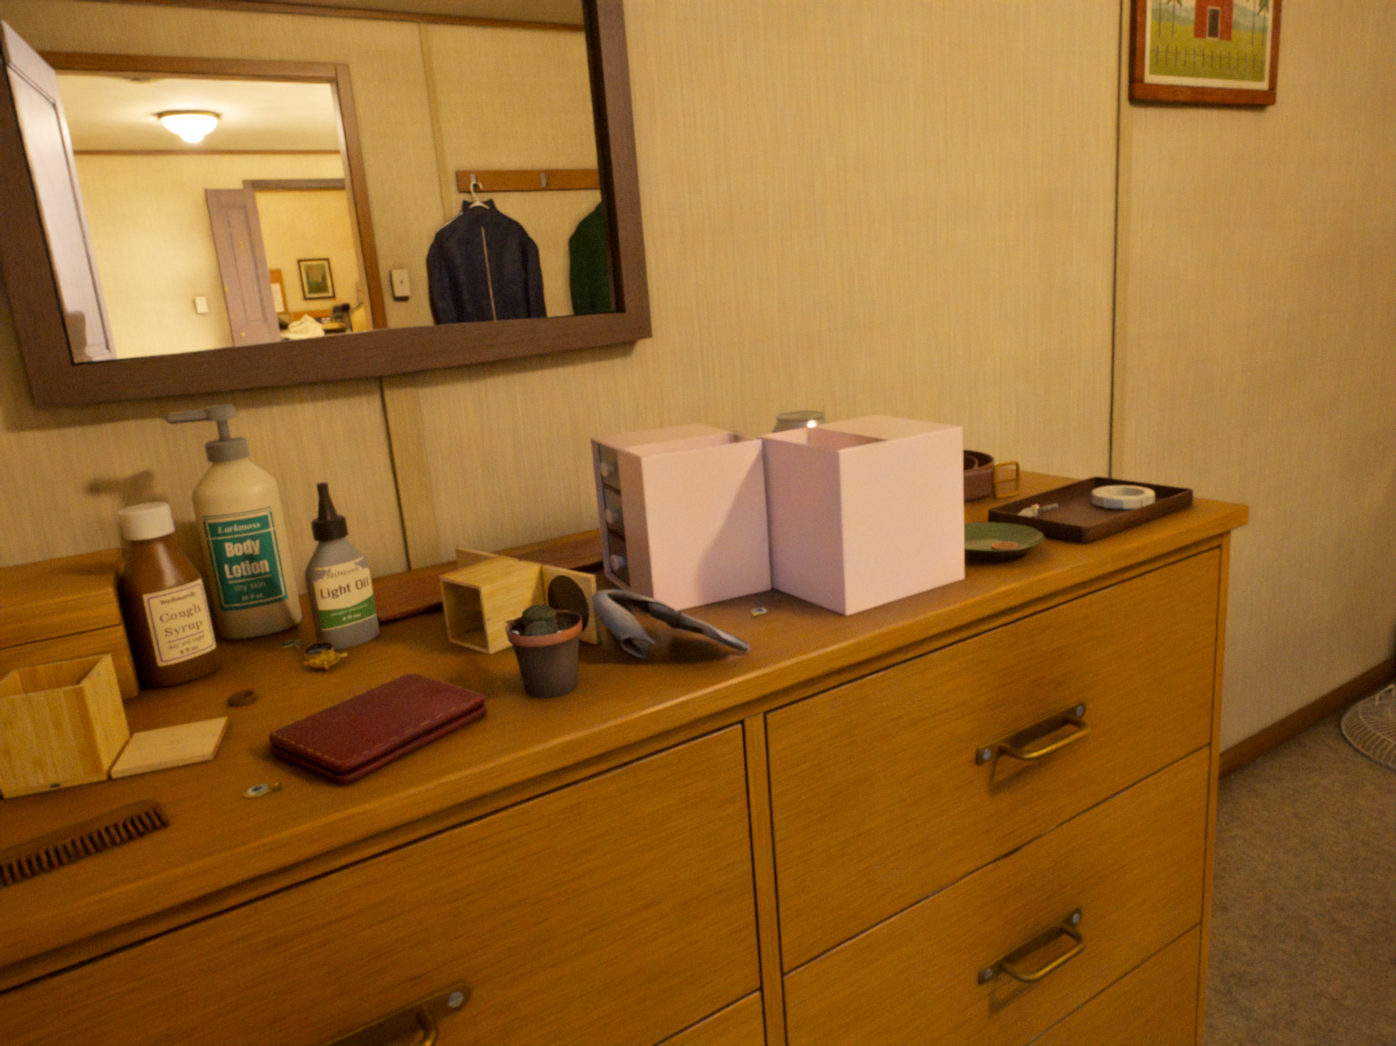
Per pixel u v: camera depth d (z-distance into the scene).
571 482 1.142
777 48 1.199
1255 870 1.771
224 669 0.794
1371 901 1.667
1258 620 2.063
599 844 0.670
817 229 1.276
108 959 0.513
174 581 0.757
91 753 0.612
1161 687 1.023
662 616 0.754
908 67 1.315
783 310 1.267
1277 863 1.786
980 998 0.938
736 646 0.730
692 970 0.734
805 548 0.834
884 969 0.854
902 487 0.813
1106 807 1.003
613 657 0.755
